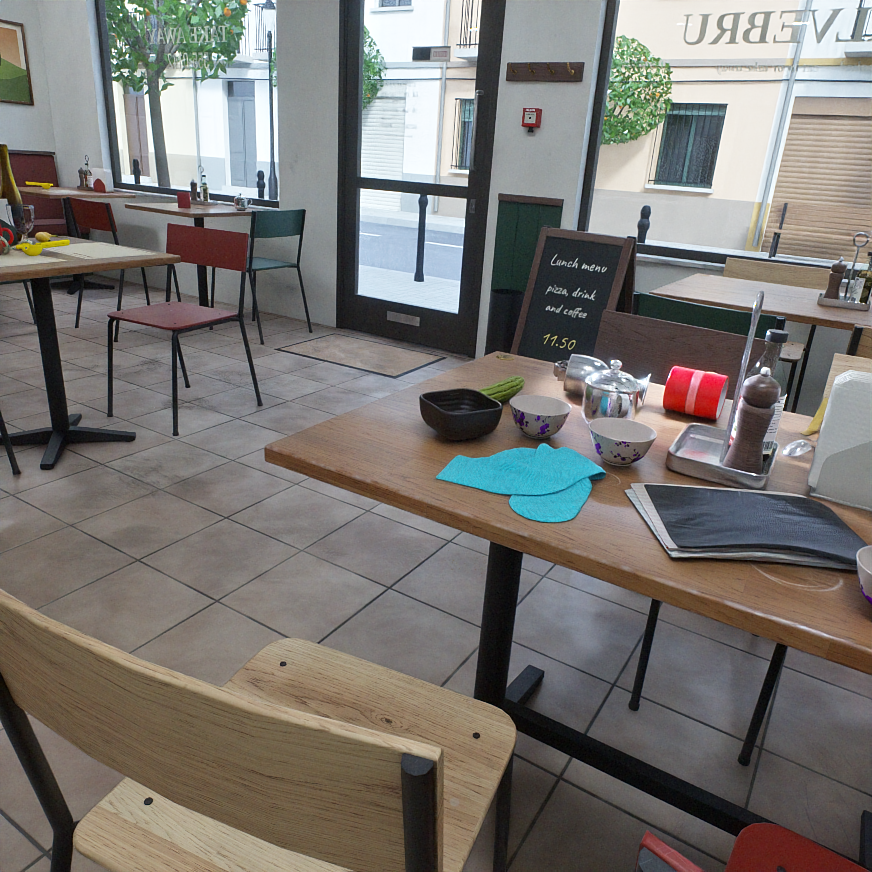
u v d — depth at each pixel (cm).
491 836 128.4
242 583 197.7
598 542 81.0
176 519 228.9
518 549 83.0
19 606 55.0
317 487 257.5
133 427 299.5
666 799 125.5
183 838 74.9
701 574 75.9
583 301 338.2
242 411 326.3
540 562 218.7
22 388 335.9
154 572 200.0
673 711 161.8
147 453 275.6
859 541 83.4
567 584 208.2
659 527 84.0
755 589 73.8
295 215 443.6
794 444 110.7
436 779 44.5
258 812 53.2
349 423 111.5
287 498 247.8
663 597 74.9
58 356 266.4
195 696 48.4
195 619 181.4
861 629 68.3
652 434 102.6
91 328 449.3
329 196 467.6
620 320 187.4
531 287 354.8
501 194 400.2
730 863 76.4
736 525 85.0
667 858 38.2
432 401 111.9
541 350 351.9
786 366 348.1
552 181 384.6
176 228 318.5
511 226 403.7
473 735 90.8
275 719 46.3
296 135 468.0
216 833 75.7
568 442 110.1
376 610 190.1
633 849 127.9
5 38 555.4
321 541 221.9
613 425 106.7
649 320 183.7
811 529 85.3
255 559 209.7
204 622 180.5
